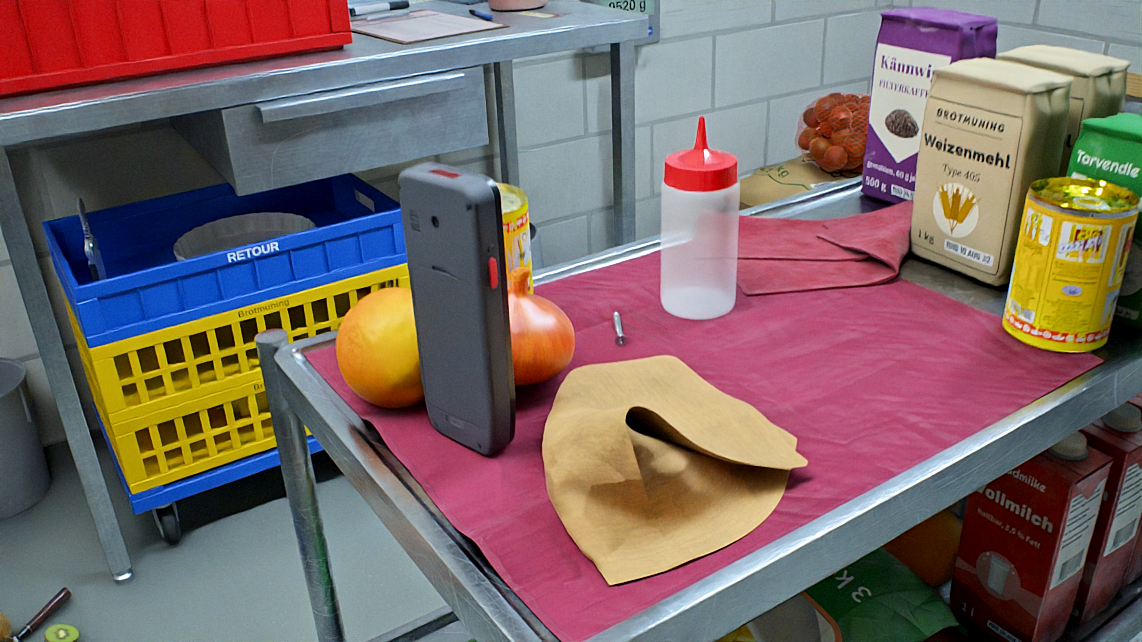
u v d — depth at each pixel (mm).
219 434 1906
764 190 2798
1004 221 766
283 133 1595
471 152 2509
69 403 1590
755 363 693
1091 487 772
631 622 459
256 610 1693
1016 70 761
